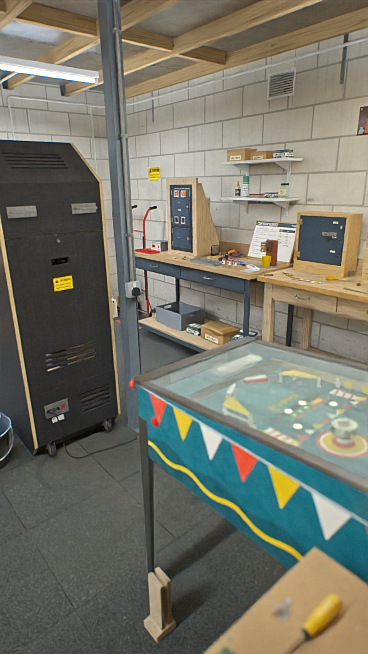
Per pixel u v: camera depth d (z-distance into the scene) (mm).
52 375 2291
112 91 2016
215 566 1720
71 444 2548
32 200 1986
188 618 1517
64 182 2065
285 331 3547
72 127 4400
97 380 2497
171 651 1411
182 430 1175
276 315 3583
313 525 870
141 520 1962
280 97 3061
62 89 4235
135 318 2454
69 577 1685
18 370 2219
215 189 3786
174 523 1941
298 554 926
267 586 1630
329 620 653
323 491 827
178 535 1875
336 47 2661
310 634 621
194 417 1114
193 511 2010
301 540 908
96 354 2446
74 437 2619
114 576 1685
